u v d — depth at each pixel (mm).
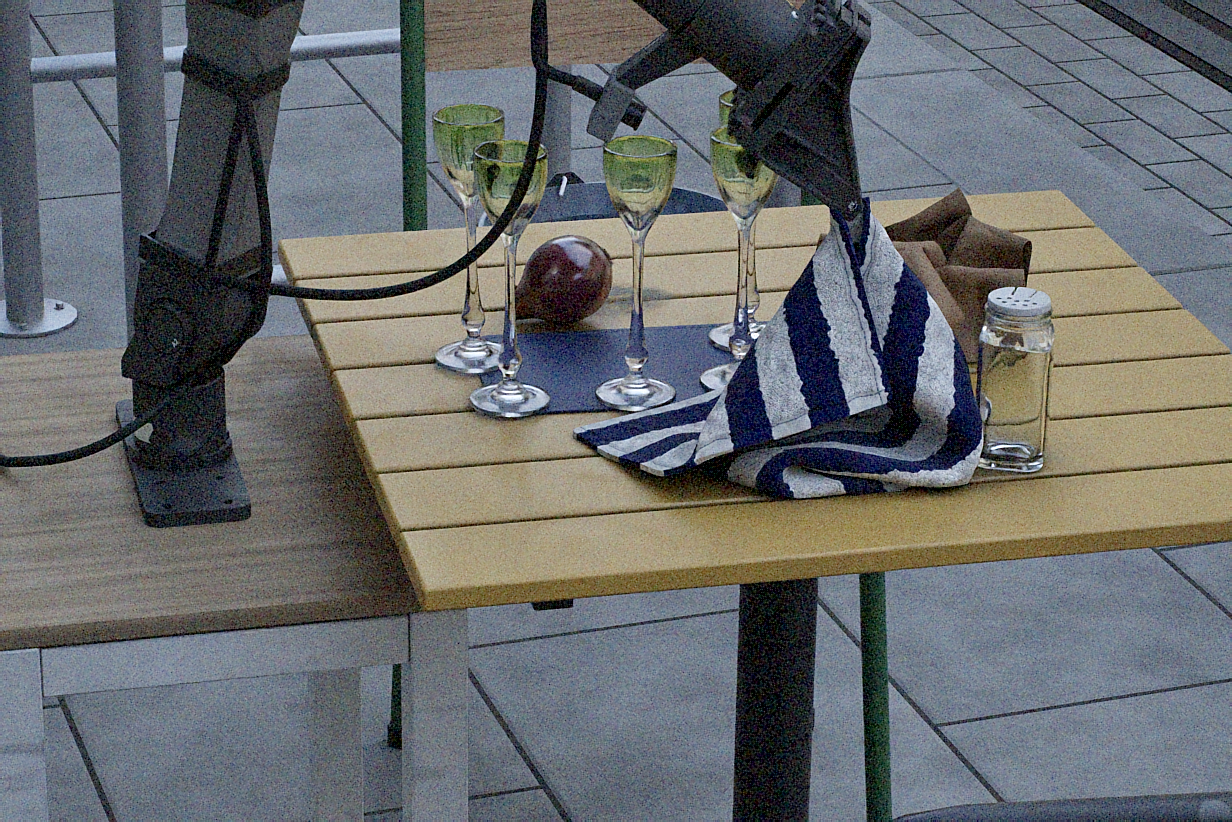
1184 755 3312
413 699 2195
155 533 2240
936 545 2017
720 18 2009
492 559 1986
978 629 3559
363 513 2274
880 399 2056
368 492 2306
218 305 2244
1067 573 3688
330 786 2680
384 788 3228
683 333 2317
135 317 2277
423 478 2092
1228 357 2297
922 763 3289
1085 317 2362
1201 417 2200
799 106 2027
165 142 3452
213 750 3292
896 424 2130
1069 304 2385
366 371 2251
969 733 3347
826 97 2042
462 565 1978
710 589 3638
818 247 2289
